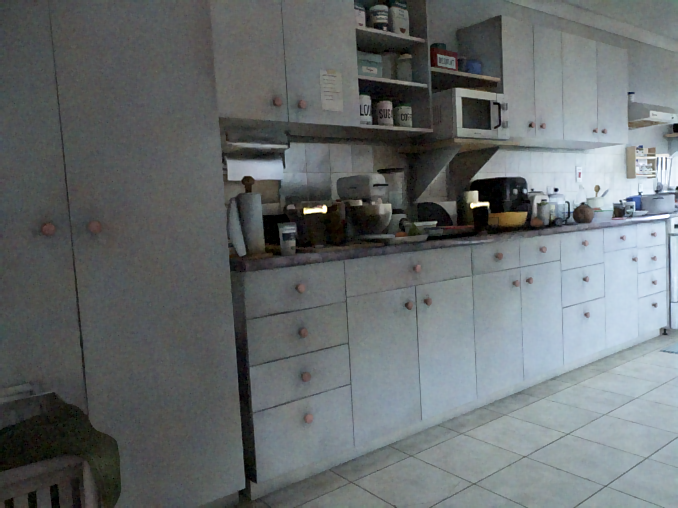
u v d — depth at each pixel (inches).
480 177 142.64
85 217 64.06
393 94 118.34
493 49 128.11
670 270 158.64
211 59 73.07
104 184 65.24
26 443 28.74
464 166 131.05
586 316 131.25
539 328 120.77
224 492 75.80
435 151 120.87
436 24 131.13
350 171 116.27
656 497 75.52
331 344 85.86
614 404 109.98
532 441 94.95
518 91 130.48
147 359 68.85
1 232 59.05
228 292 75.38
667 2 165.00
